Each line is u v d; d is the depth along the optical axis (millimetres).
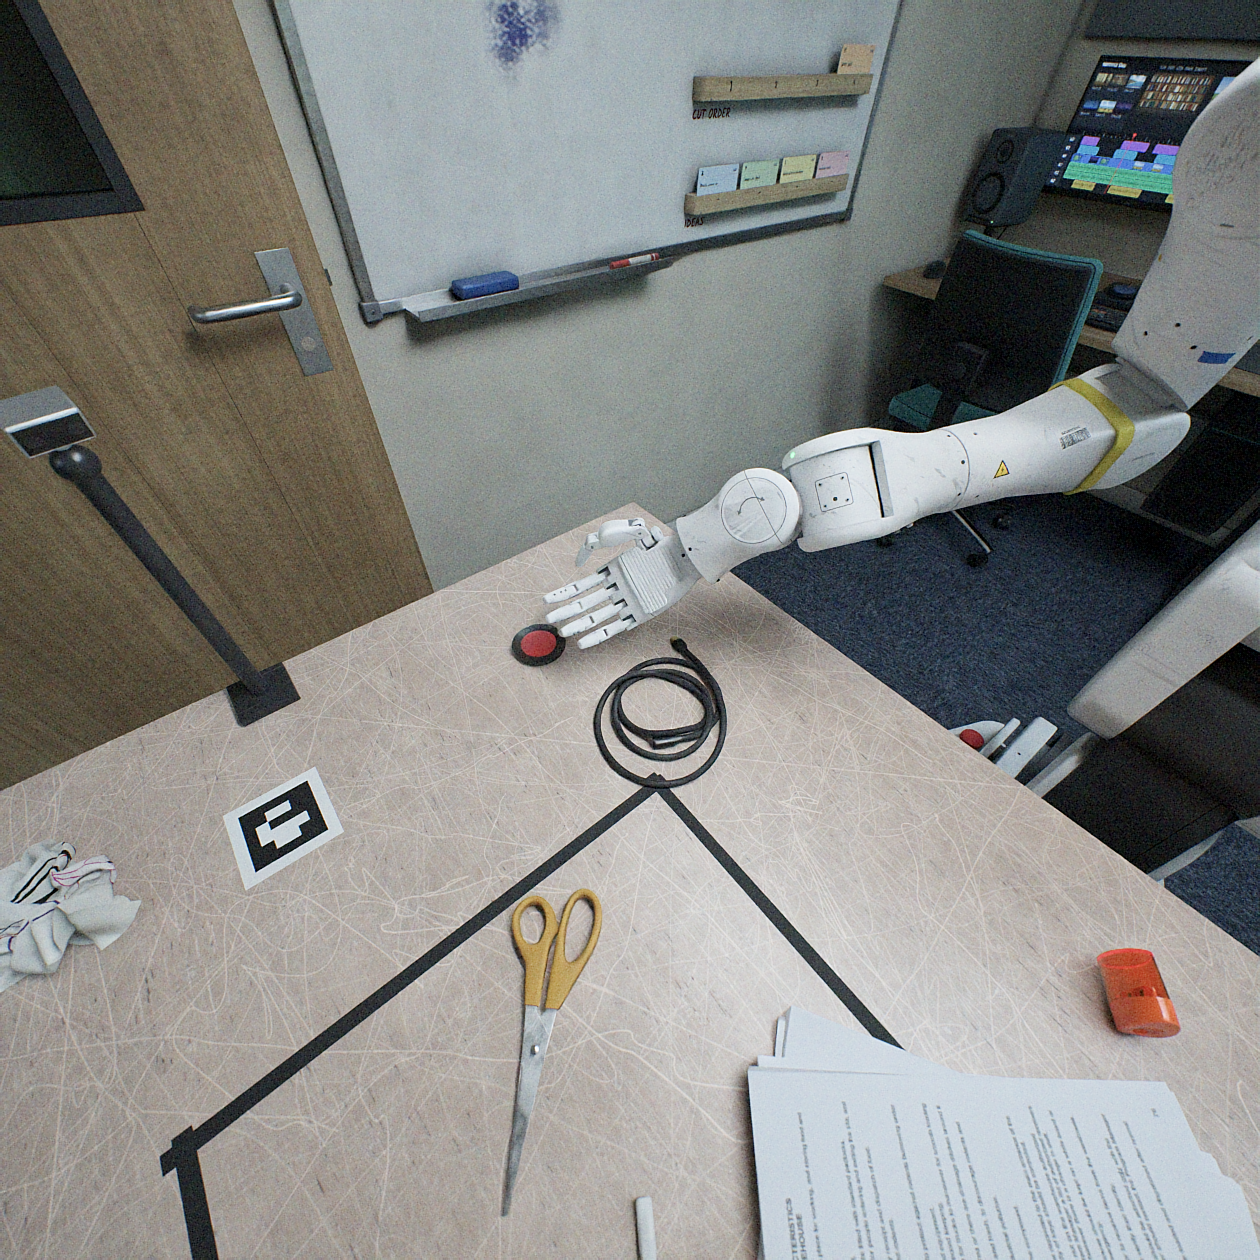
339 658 660
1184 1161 361
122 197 659
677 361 1567
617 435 1591
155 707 1056
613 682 628
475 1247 344
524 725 602
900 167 1668
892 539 2019
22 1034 412
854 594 1875
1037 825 536
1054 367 1438
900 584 1914
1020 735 972
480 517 1458
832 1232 336
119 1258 338
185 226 706
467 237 1036
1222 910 1211
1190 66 1526
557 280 1164
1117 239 1925
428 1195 359
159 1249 341
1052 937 469
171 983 435
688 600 739
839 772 570
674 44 1063
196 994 431
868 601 1853
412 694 627
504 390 1284
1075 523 2175
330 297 846
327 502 1030
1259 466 1493
